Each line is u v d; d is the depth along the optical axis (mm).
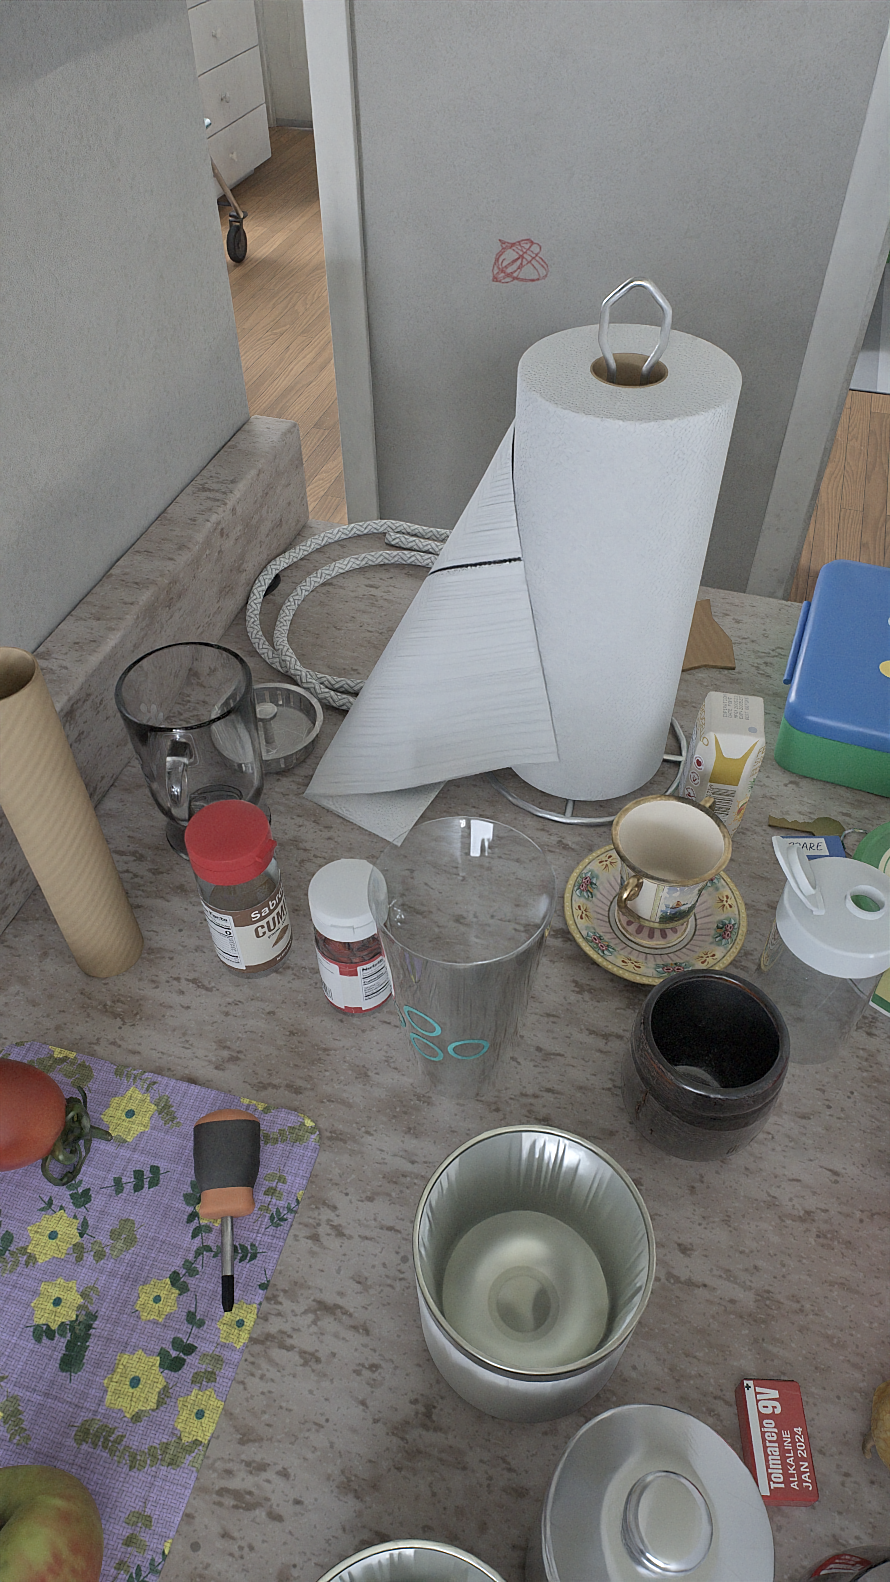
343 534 946
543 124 1568
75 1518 398
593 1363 398
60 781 516
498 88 1552
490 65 1534
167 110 704
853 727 691
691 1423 355
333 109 1628
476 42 1519
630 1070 520
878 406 3042
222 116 4063
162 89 694
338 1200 535
